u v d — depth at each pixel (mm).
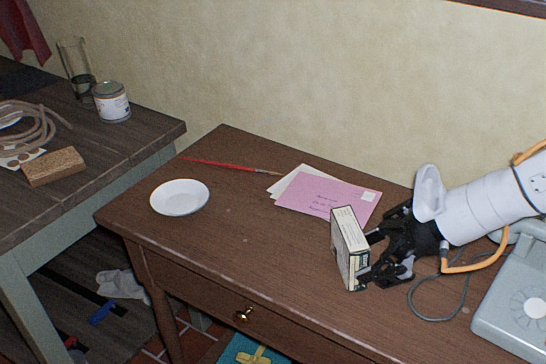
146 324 1525
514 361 725
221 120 1198
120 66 1275
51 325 1143
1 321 1530
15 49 1343
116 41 1228
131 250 1020
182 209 951
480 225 645
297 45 964
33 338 1114
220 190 1006
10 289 1018
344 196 987
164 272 1008
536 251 765
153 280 1061
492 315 730
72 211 1092
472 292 818
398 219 806
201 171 1051
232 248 888
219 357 1354
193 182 988
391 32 852
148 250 988
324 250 886
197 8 1038
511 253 765
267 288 822
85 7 1214
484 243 901
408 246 716
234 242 899
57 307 1570
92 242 1779
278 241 901
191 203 964
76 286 1611
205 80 1147
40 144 1139
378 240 817
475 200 635
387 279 741
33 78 1382
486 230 652
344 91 970
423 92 886
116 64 1279
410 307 790
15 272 1014
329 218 940
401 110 929
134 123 1225
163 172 1048
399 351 736
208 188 1010
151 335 1499
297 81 1014
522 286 734
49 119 1208
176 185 987
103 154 1129
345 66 937
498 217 627
